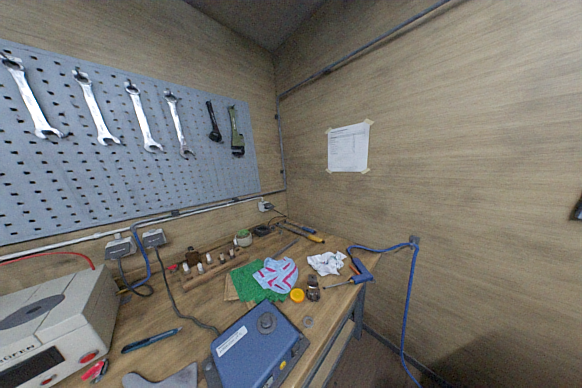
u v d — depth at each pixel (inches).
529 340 19.17
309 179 38.82
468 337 23.62
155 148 24.10
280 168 44.29
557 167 14.91
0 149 15.73
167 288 21.46
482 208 19.10
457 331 24.45
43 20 16.60
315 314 17.59
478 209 19.37
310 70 30.83
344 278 22.66
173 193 26.65
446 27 17.46
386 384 29.06
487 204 18.72
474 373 24.29
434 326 26.71
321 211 38.75
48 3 16.65
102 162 20.57
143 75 21.99
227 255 28.14
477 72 16.76
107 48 19.83
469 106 17.76
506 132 16.44
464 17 16.44
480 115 17.37
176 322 17.60
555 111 14.27
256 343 13.21
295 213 46.66
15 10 15.51
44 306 13.92
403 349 32.27
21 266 17.92
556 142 14.62
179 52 24.84
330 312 17.72
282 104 38.73
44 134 17.31
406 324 30.33
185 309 19.16
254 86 34.81
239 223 37.55
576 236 15.14
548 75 14.06
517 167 16.52
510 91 15.64
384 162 25.61
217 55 28.70
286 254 29.41
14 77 15.36
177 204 27.31
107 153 20.75
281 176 45.05
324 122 31.63
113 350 15.19
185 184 28.27
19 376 11.28
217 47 28.50
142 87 22.10
